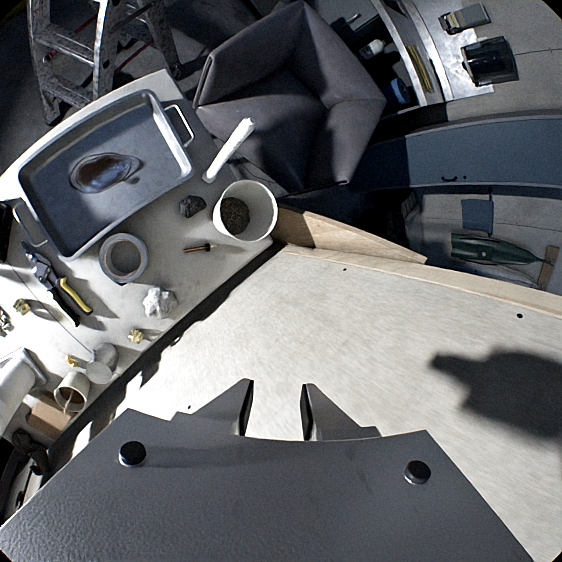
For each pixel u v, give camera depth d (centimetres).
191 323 53.7
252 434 20.7
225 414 6.6
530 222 81.7
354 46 75.7
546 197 62.5
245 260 55.4
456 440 10.5
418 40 56.1
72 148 25.0
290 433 19.0
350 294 32.0
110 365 34.7
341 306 31.0
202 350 40.3
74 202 29.0
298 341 29.8
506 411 9.3
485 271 132.8
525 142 43.3
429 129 82.9
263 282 51.0
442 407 13.3
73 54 21.0
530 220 81.1
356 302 30.0
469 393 12.6
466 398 12.5
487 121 53.1
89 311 34.7
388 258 34.2
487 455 8.0
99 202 32.3
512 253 103.5
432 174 100.4
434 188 137.9
